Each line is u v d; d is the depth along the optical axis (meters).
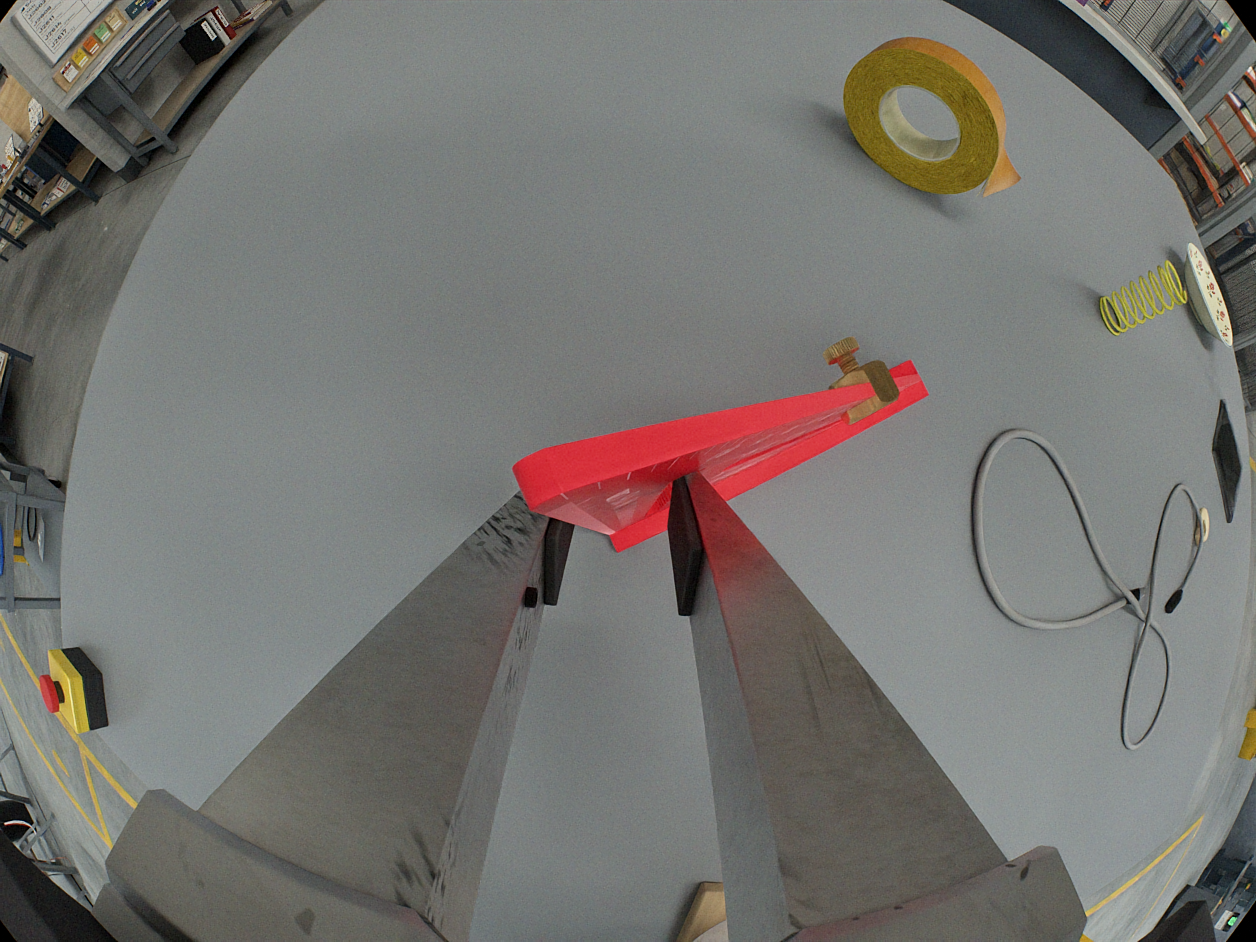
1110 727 0.231
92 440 0.282
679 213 0.294
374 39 0.344
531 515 0.076
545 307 0.285
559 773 0.246
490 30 0.335
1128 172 0.328
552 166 0.302
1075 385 0.276
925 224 0.295
